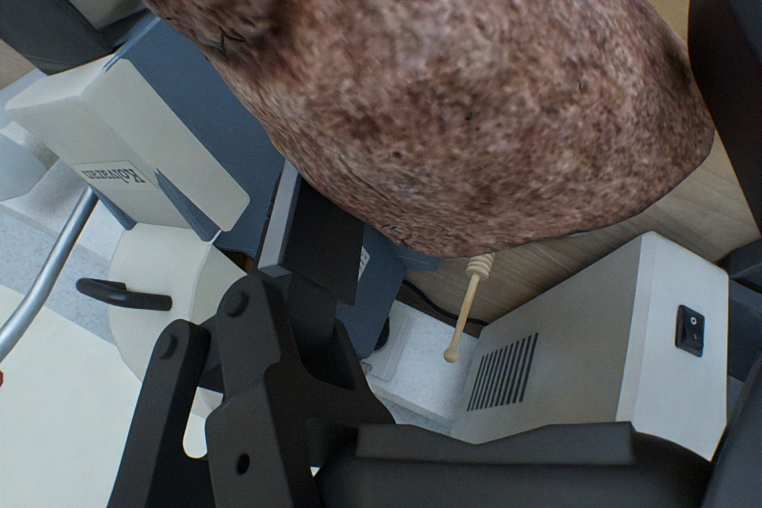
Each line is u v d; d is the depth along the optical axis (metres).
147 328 0.249
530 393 0.323
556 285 0.398
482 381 0.428
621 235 0.308
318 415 0.062
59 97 0.178
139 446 0.074
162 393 0.077
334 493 0.050
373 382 0.481
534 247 0.361
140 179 0.212
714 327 0.248
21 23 0.186
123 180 0.222
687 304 0.250
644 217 0.285
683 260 0.263
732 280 0.298
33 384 0.457
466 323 0.556
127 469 0.073
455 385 0.501
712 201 0.249
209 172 0.225
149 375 0.082
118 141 0.187
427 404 0.485
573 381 0.275
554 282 0.395
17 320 0.254
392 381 0.486
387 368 0.486
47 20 0.177
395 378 0.488
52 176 0.484
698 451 0.213
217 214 0.232
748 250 0.259
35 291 0.260
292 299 0.079
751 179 0.055
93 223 0.476
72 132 0.197
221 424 0.058
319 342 0.084
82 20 0.171
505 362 0.394
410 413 0.545
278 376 0.060
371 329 0.383
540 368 0.325
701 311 0.250
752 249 0.256
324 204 0.090
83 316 0.499
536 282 0.406
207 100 0.220
